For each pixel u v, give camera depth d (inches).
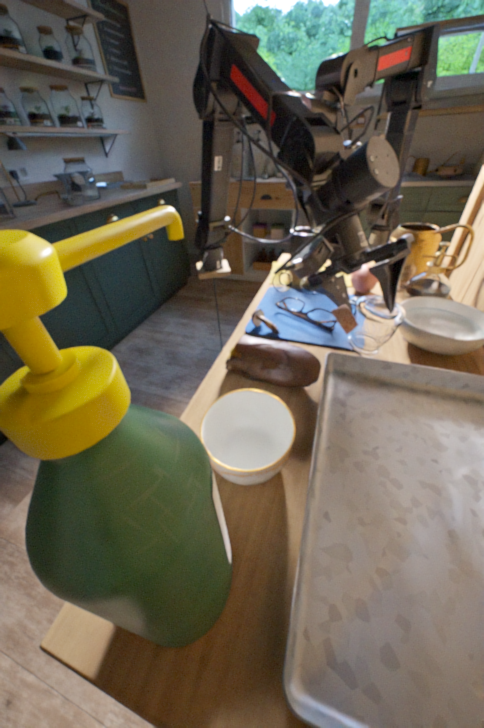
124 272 72.01
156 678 7.23
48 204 59.72
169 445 4.57
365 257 14.82
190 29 84.06
